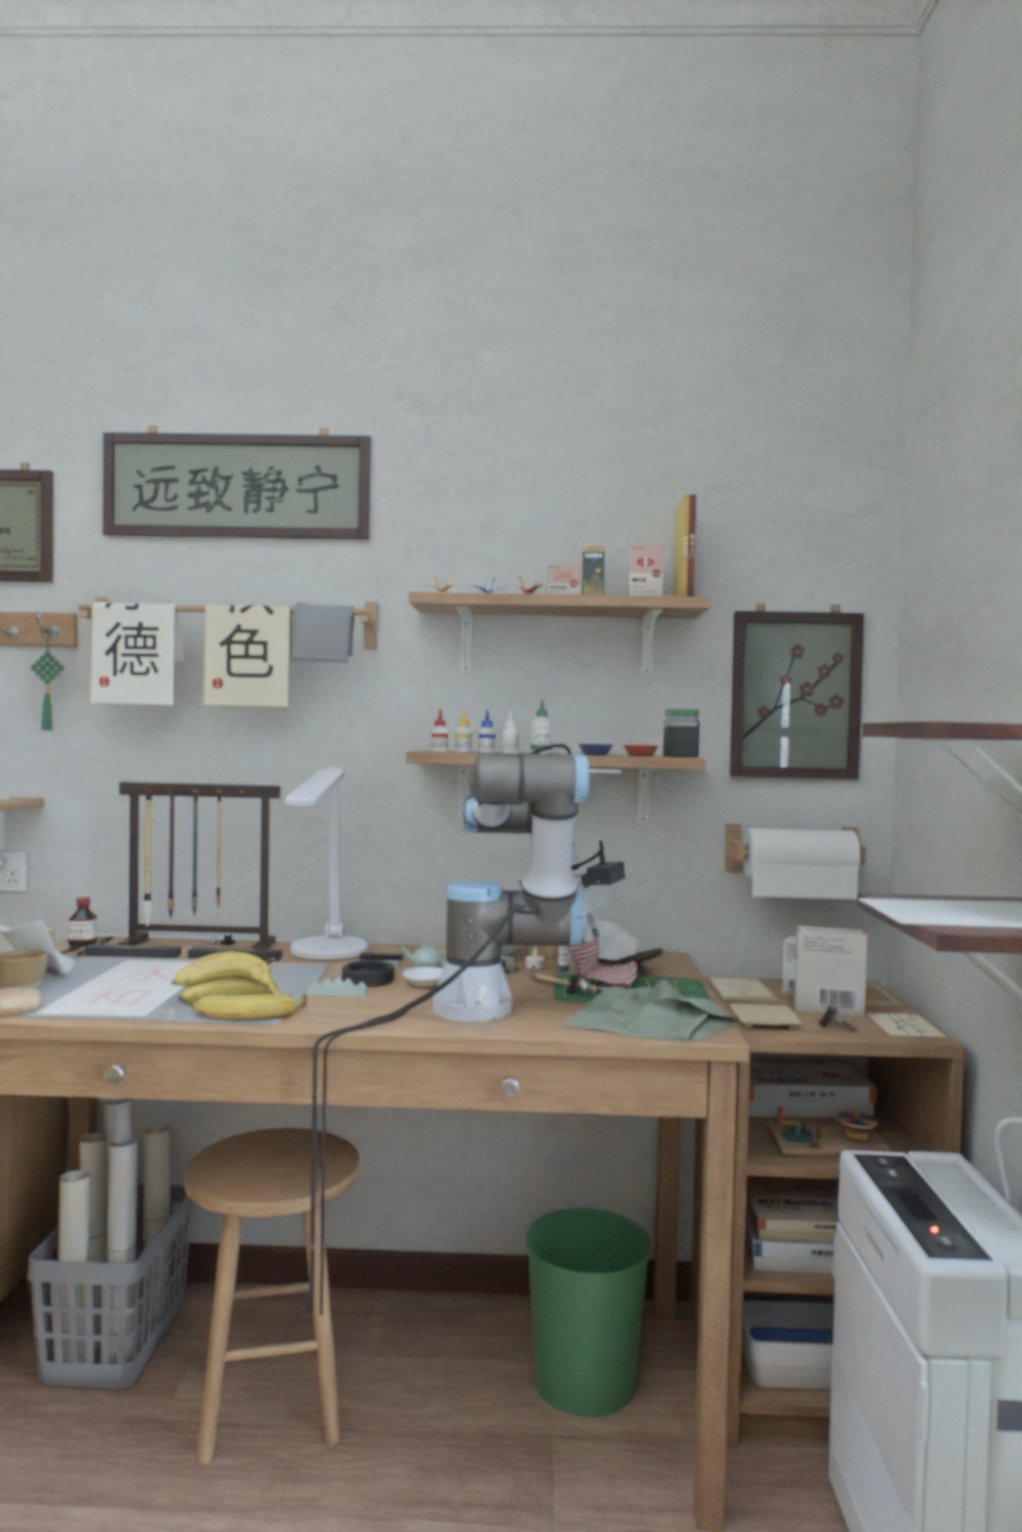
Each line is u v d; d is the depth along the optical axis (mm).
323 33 1991
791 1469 1588
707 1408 1455
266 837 1955
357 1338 1904
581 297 2000
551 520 2017
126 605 1963
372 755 2046
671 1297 1989
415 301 2011
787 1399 1642
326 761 2050
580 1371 1691
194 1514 1472
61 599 2056
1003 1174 1359
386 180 2005
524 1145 2064
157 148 2017
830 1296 1902
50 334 2038
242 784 1955
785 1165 1634
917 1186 1393
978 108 1682
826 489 1997
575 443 2010
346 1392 1749
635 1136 2056
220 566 2043
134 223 2024
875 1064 1962
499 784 1450
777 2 1940
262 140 2010
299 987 1676
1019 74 1536
